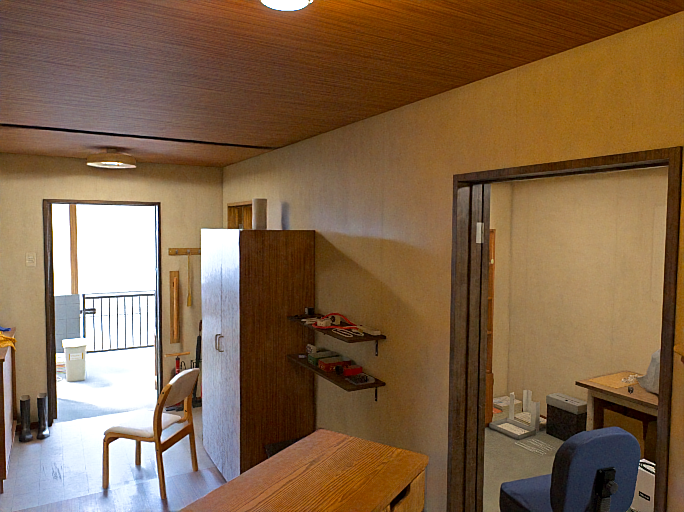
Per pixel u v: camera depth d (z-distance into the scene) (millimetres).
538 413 4696
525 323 5114
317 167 3475
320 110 2729
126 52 1842
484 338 2390
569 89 1777
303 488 1704
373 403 2921
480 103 2146
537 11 1466
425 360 2502
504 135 2036
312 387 3569
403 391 2666
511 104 2002
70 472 3860
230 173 5169
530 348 5067
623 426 3652
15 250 4539
